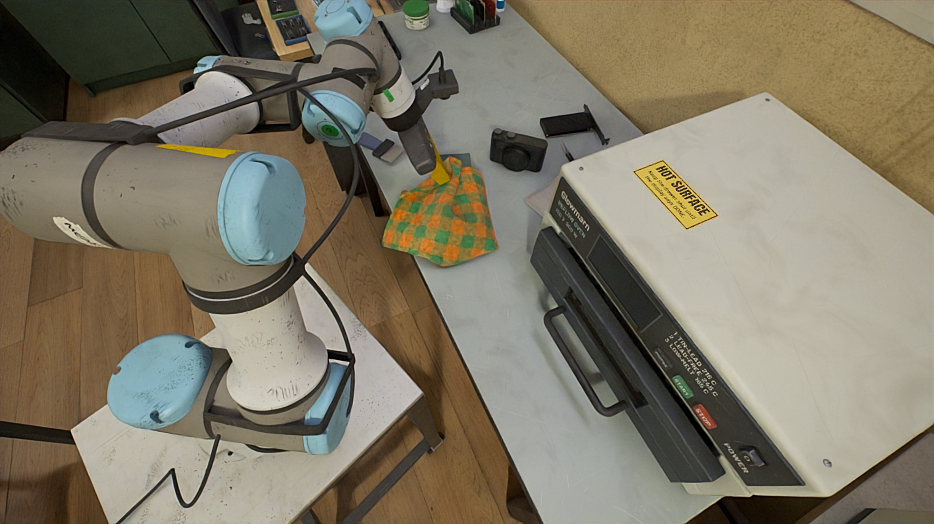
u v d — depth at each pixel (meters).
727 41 0.657
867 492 0.544
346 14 0.406
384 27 1.060
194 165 0.234
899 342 0.374
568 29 0.998
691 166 0.492
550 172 0.800
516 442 0.540
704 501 0.504
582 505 0.502
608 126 0.872
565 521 0.493
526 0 1.110
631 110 0.907
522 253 0.699
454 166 0.724
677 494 0.508
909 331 0.379
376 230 1.692
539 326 0.628
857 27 0.505
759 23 0.604
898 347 0.371
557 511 0.498
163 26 2.024
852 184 0.477
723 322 0.384
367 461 1.231
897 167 0.520
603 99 0.921
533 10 1.098
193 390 0.372
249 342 0.306
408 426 1.285
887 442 0.329
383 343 1.429
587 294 0.512
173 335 0.397
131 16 1.938
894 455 0.576
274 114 0.417
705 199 0.465
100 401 1.323
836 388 0.351
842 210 0.456
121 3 1.884
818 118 0.581
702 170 0.489
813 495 0.323
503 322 0.631
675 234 0.438
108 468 0.514
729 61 0.666
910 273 0.413
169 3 1.962
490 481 1.204
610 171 0.488
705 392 0.392
